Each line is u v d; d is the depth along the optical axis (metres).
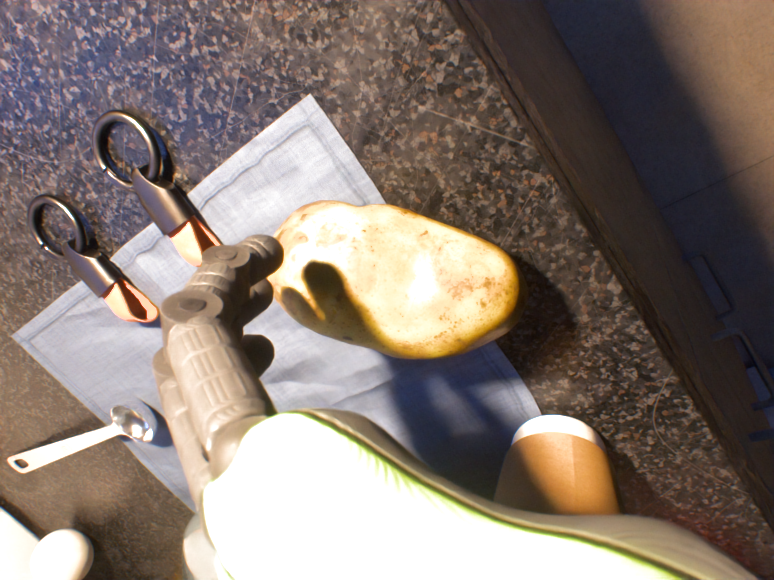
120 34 0.230
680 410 0.251
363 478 0.094
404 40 0.202
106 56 0.237
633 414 0.259
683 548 0.082
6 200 0.296
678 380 0.243
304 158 0.236
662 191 1.070
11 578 0.472
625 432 0.265
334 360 0.290
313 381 0.302
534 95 0.411
